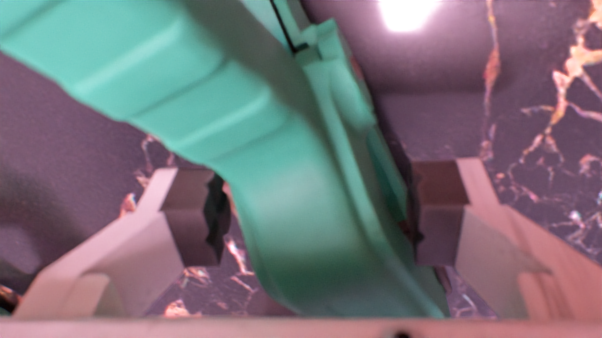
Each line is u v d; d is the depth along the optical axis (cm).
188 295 20.3
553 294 6.7
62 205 18.7
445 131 15.7
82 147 17.3
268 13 12.4
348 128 9.2
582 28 13.8
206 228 9.5
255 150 7.7
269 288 8.9
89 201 18.4
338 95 9.0
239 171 8.1
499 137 15.6
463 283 18.6
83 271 8.0
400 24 14.2
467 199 8.7
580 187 16.1
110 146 17.2
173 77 5.3
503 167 16.1
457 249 9.3
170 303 20.6
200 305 20.5
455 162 9.6
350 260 8.0
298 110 7.3
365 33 14.4
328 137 8.7
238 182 8.3
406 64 14.8
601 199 16.3
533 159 15.8
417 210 9.2
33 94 16.5
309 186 8.2
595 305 6.5
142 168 17.5
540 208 16.7
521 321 5.7
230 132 6.8
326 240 8.0
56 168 17.9
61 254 19.9
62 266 8.1
